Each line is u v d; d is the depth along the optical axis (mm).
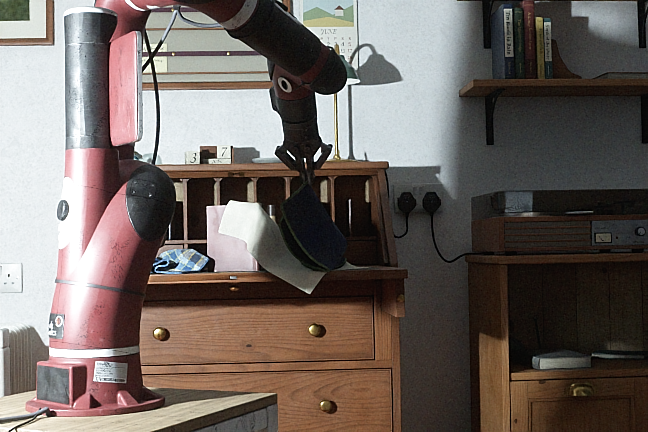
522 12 2864
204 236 2933
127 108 1489
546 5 3055
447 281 3009
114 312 1501
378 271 2209
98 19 1537
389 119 3013
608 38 3064
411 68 3022
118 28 1767
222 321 2492
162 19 2966
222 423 1495
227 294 2492
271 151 2988
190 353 2484
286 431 2493
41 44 2939
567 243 2606
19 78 2948
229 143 2981
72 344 1492
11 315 2925
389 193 3006
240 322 2494
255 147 2985
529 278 2989
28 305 2929
